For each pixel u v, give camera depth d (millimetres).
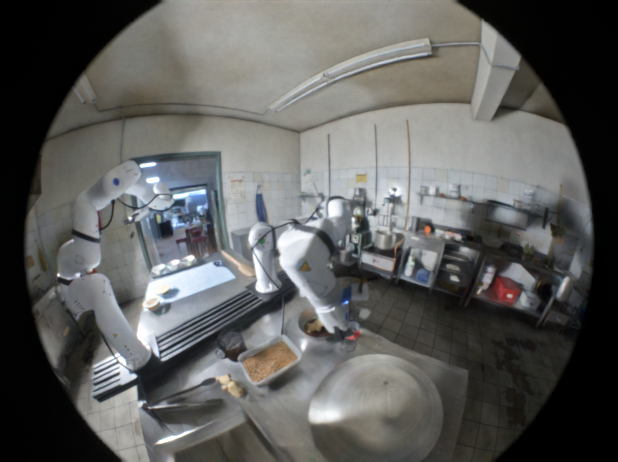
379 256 2164
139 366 212
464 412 358
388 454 106
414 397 207
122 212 1259
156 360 265
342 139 2634
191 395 235
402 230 2363
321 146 3013
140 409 119
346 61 945
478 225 1443
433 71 725
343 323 322
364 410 208
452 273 1693
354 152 2563
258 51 760
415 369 307
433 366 305
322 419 218
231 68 920
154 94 783
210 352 395
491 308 1165
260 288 698
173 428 125
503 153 865
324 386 309
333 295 297
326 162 3054
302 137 3284
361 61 875
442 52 419
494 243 1110
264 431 193
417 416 162
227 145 2255
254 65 960
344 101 1841
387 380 248
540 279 514
